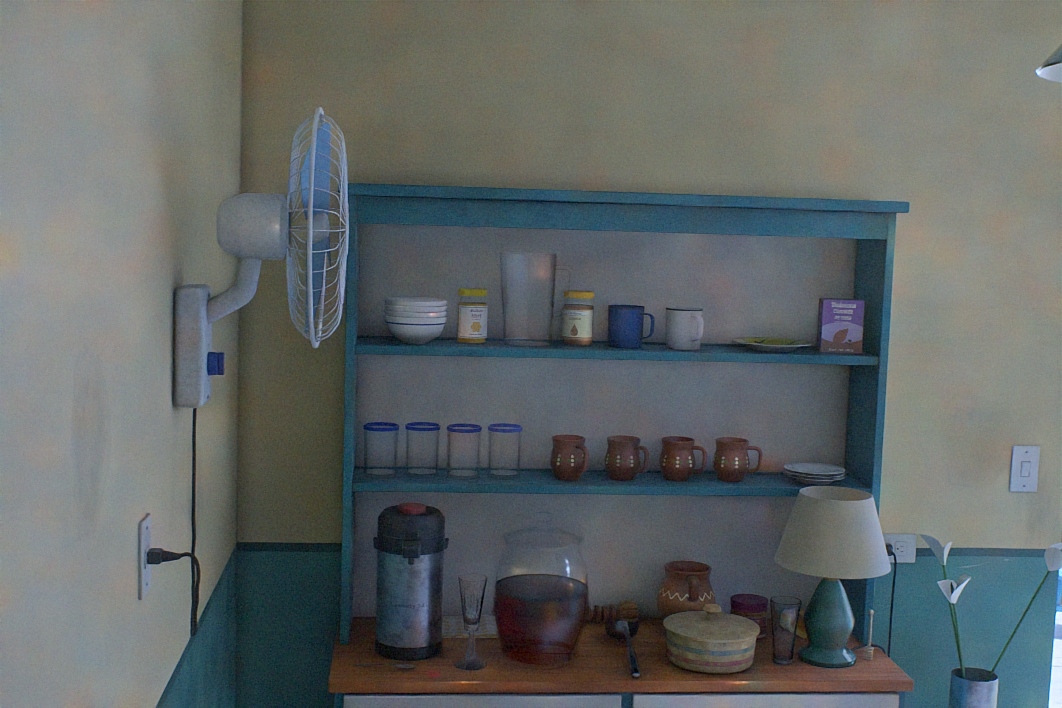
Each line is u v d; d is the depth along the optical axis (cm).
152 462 205.3
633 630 304.4
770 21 314.6
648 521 322.2
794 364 321.5
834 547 285.6
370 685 275.5
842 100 318.0
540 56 310.5
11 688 131.9
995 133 322.3
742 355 300.1
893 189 321.4
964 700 307.2
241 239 220.2
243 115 305.8
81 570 160.4
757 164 317.8
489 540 319.2
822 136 318.5
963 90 320.5
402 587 286.8
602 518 321.1
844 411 323.9
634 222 294.4
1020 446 330.4
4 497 128.3
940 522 331.1
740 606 309.6
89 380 162.5
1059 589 605.7
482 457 316.9
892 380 326.2
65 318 150.2
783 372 321.5
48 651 145.8
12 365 130.1
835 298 320.8
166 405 216.5
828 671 290.4
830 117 318.2
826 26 315.9
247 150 306.7
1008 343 328.0
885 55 317.9
